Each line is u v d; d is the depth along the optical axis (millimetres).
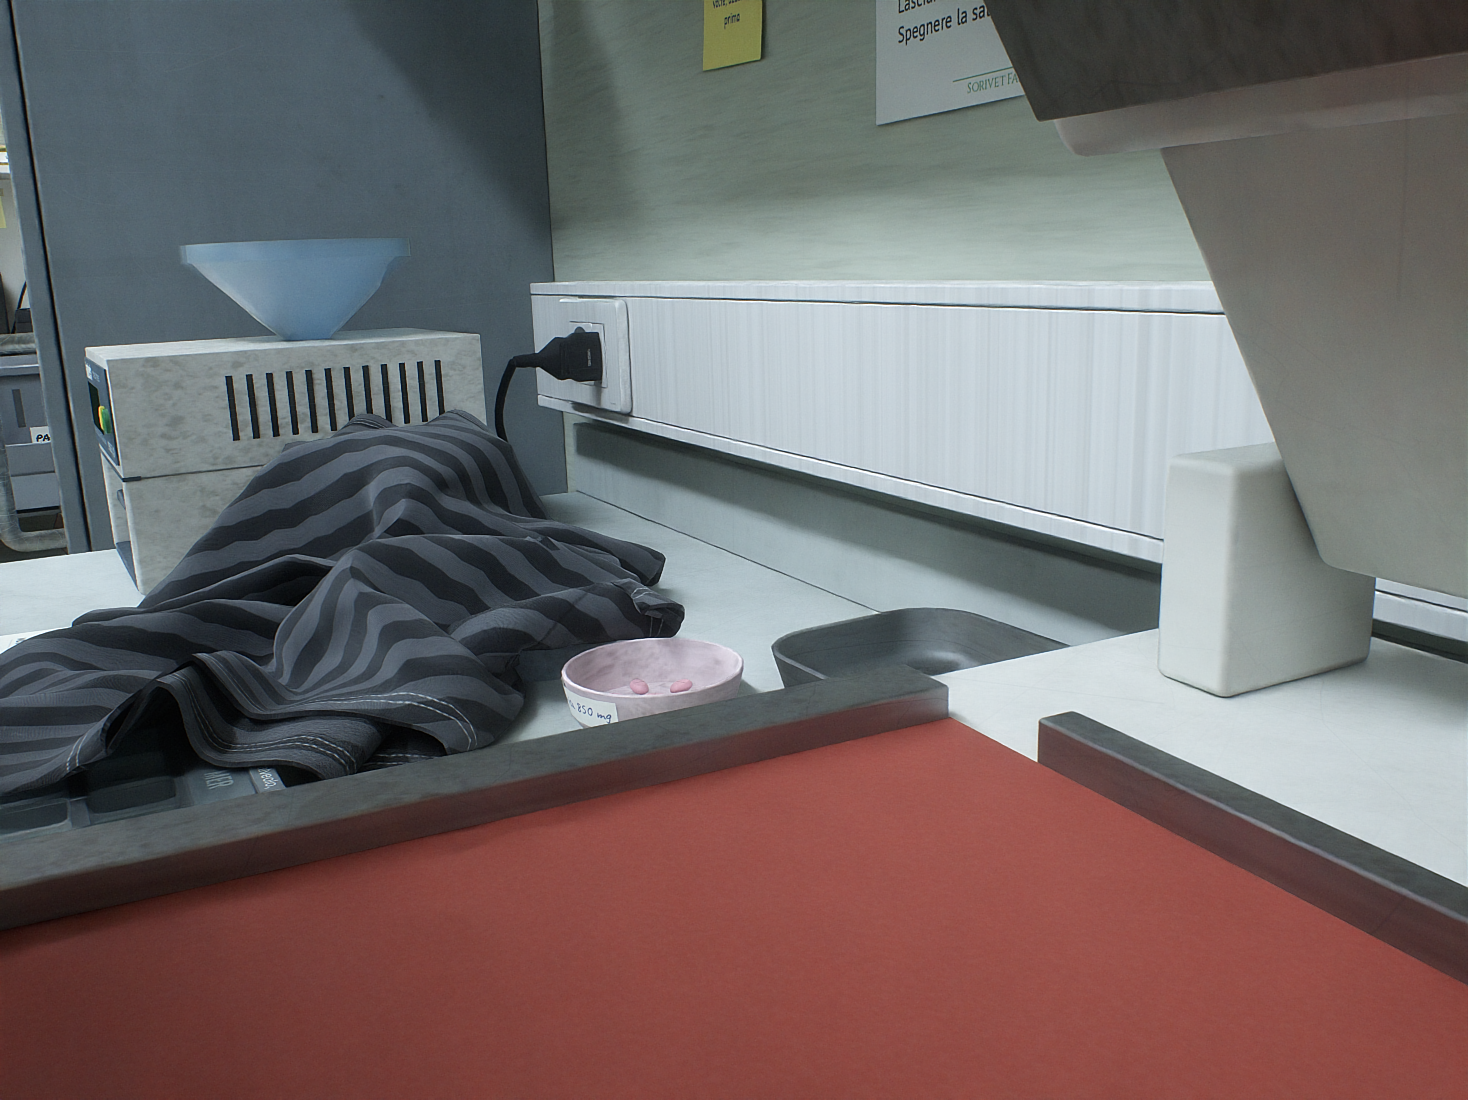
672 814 243
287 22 952
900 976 185
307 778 483
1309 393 261
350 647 540
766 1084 162
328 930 203
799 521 743
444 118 1023
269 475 696
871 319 587
